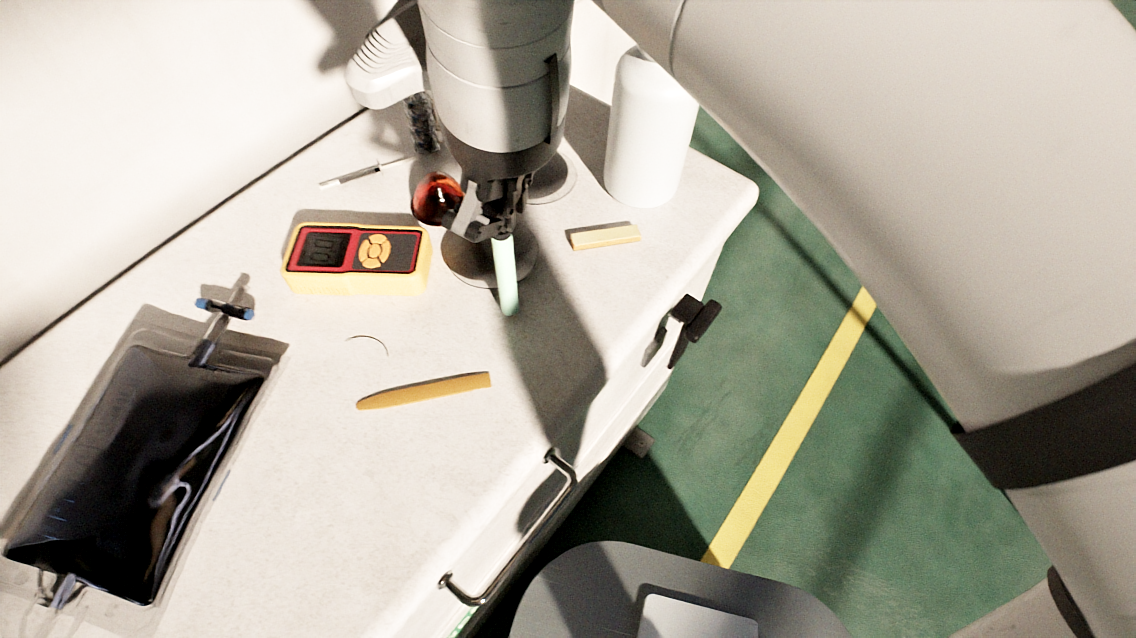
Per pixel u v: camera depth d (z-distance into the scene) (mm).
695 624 704
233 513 458
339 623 422
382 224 634
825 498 1119
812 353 1298
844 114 96
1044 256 80
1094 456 82
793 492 1121
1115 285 75
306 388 523
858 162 98
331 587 435
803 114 103
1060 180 77
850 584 1033
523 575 1006
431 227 636
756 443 1172
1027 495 98
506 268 512
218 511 458
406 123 725
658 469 1129
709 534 1067
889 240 100
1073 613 166
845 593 1023
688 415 1196
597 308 594
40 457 465
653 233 654
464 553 474
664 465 1134
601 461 935
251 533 451
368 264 564
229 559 439
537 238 638
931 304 98
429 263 599
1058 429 85
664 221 665
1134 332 74
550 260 623
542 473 616
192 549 440
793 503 1109
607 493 1097
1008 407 93
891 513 1110
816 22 94
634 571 744
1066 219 77
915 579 1043
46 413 487
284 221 627
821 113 100
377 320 568
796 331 1327
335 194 653
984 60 82
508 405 530
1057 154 77
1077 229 77
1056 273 80
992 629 195
